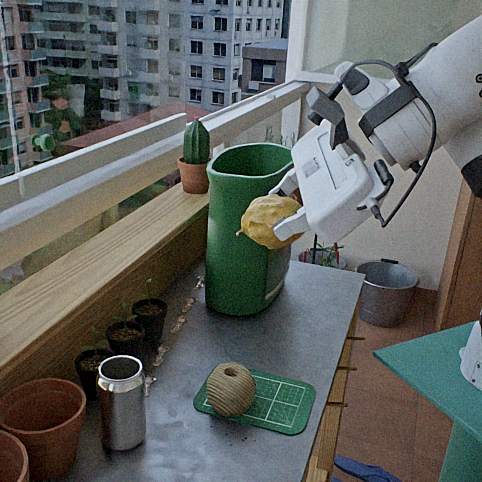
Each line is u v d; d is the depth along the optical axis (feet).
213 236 3.504
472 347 3.499
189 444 2.630
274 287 3.764
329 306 3.919
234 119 5.954
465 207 7.633
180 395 2.952
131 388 2.427
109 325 3.328
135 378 2.451
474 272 7.654
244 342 3.446
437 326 8.535
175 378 3.082
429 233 9.508
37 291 2.633
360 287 4.212
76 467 2.466
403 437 6.822
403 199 1.592
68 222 3.568
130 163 4.111
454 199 9.168
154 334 3.368
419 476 6.261
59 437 2.267
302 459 2.581
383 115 1.835
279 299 3.973
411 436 6.846
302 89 8.807
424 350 3.755
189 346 3.374
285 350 3.390
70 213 3.382
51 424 2.567
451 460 3.756
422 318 9.510
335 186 1.871
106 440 2.533
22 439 2.221
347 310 3.880
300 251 10.402
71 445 2.374
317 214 1.804
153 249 3.195
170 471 2.474
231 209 3.386
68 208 3.353
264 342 3.458
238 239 3.458
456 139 2.054
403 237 9.678
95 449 2.570
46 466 2.340
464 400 3.290
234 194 3.341
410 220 9.529
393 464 6.406
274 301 3.942
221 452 2.594
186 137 3.937
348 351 4.570
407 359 3.647
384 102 1.833
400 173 9.290
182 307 3.778
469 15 8.136
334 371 3.220
